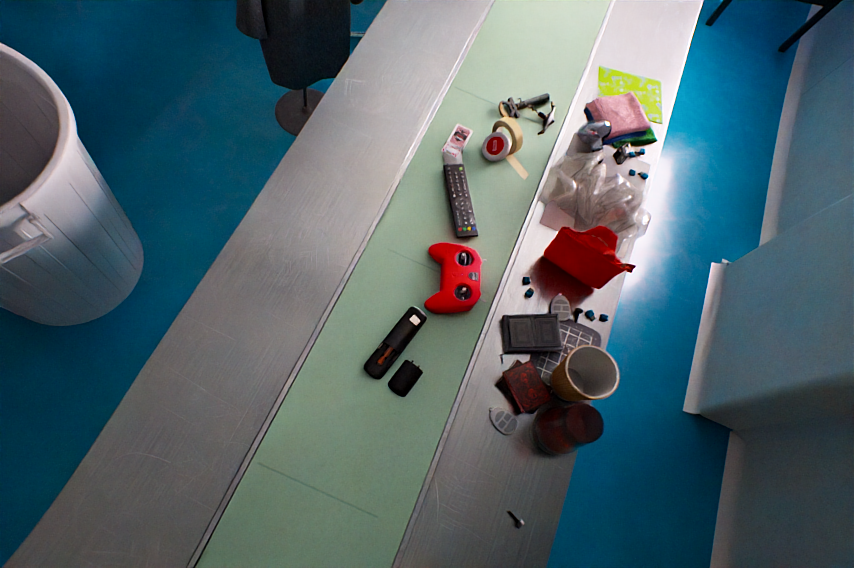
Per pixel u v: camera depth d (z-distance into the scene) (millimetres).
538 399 1003
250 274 1049
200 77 2147
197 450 915
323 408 970
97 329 1716
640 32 1486
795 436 1664
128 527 857
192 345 981
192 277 1827
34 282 1382
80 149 1323
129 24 2195
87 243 1420
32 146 1557
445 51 1350
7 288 1371
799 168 2282
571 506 1724
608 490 1761
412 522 921
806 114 2433
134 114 2037
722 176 2356
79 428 1598
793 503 1574
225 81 2157
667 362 1971
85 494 866
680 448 1852
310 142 1188
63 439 1581
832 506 1471
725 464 1854
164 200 1921
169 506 877
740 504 1759
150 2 2255
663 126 1363
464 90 1308
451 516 935
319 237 1102
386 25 1354
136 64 2126
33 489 1524
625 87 1393
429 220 1155
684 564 1707
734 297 1975
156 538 857
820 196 2069
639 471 1801
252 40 2258
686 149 2385
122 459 893
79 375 1655
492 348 1065
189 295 1802
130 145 1984
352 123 1224
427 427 985
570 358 1019
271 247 1078
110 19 2189
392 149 1214
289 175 1148
